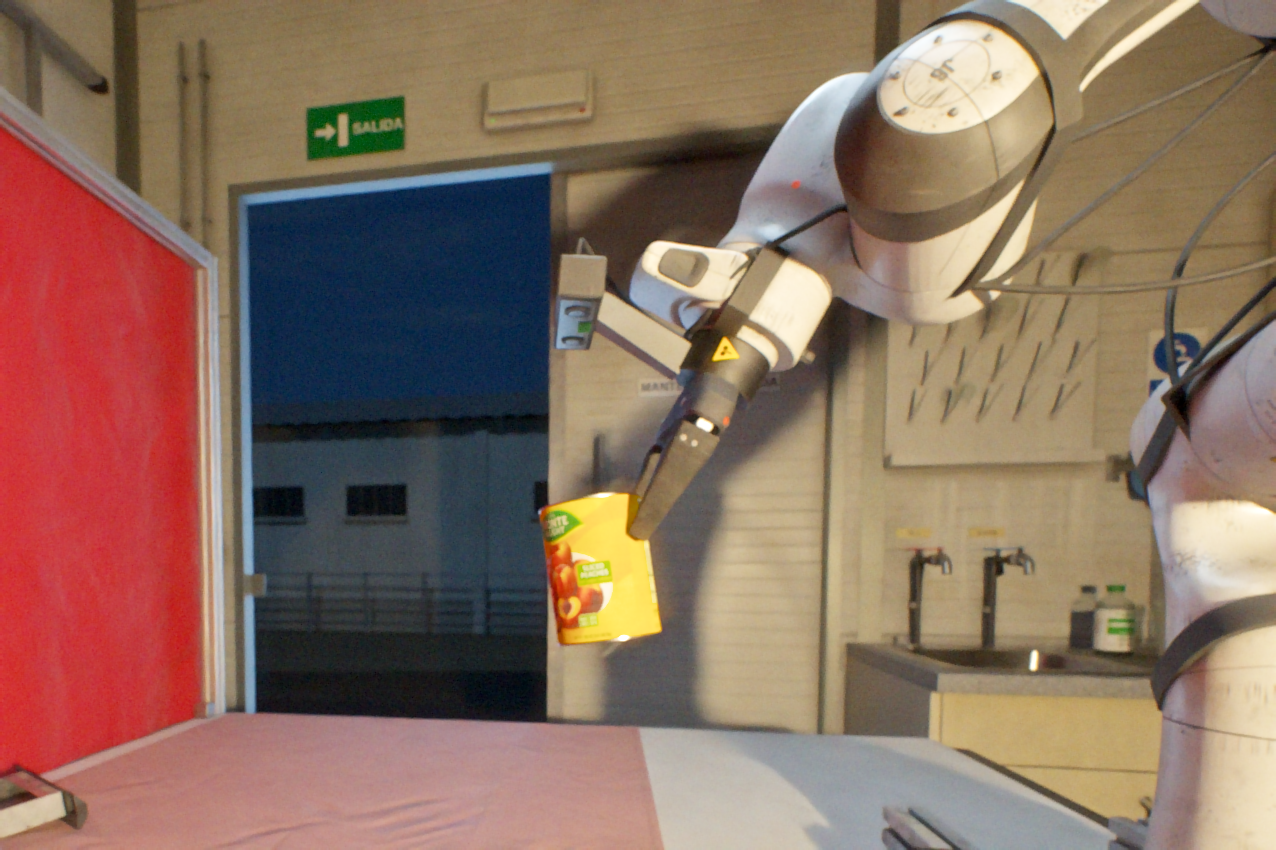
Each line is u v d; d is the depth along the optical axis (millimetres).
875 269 442
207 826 774
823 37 1940
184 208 2299
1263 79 1758
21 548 937
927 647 1850
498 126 2090
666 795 886
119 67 2315
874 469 1968
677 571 2154
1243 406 385
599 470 2118
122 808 831
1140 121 1811
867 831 766
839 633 2006
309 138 2229
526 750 1101
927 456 1878
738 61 1985
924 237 389
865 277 463
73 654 1039
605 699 2215
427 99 2157
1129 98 1813
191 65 2297
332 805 844
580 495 2199
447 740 1164
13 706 930
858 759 1056
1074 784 1396
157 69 2320
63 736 1019
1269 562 417
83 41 2166
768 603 2109
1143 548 1856
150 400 1207
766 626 2113
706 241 2092
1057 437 1869
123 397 1134
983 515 1924
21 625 939
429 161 2164
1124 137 1819
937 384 1917
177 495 1284
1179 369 483
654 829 768
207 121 2296
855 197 387
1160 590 1854
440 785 922
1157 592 1855
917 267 418
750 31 1975
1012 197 372
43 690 975
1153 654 1737
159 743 1139
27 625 948
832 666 2014
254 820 793
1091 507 1875
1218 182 1786
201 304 1322
